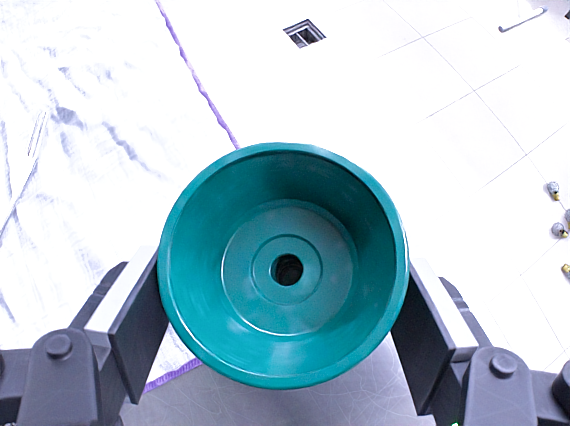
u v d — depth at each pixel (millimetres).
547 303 929
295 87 177
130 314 66
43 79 201
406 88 1205
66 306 151
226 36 193
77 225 164
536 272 964
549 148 1085
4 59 216
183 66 187
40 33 220
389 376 131
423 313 74
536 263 972
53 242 162
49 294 153
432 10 1322
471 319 73
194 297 87
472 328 70
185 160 168
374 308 80
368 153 162
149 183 167
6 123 193
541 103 1143
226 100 178
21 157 182
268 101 176
